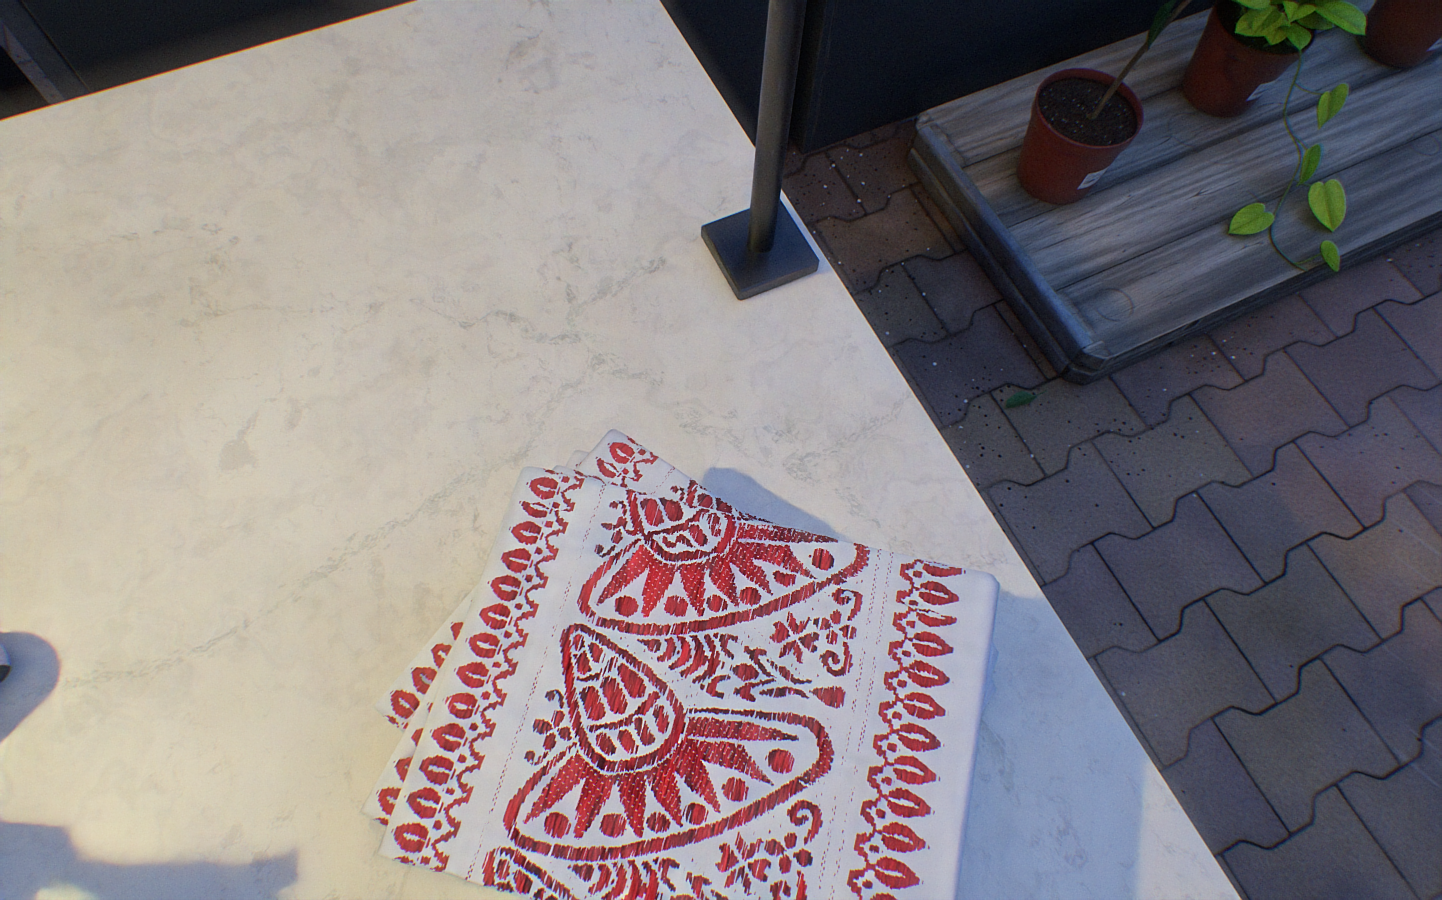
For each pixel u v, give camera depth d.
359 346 0.570
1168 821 0.465
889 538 0.526
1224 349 1.506
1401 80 1.666
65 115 0.643
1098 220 1.506
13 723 0.468
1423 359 1.509
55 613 0.493
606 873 0.356
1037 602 0.512
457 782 0.371
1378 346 1.518
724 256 0.593
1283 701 1.261
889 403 0.564
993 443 1.419
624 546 0.413
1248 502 1.389
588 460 0.466
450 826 0.364
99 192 0.615
